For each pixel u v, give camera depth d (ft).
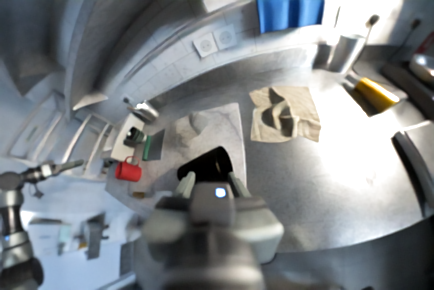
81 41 0.305
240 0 0.513
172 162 1.108
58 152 1.797
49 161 0.496
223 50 1.122
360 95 0.559
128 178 1.080
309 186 0.565
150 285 2.225
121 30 0.629
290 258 1.643
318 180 0.549
